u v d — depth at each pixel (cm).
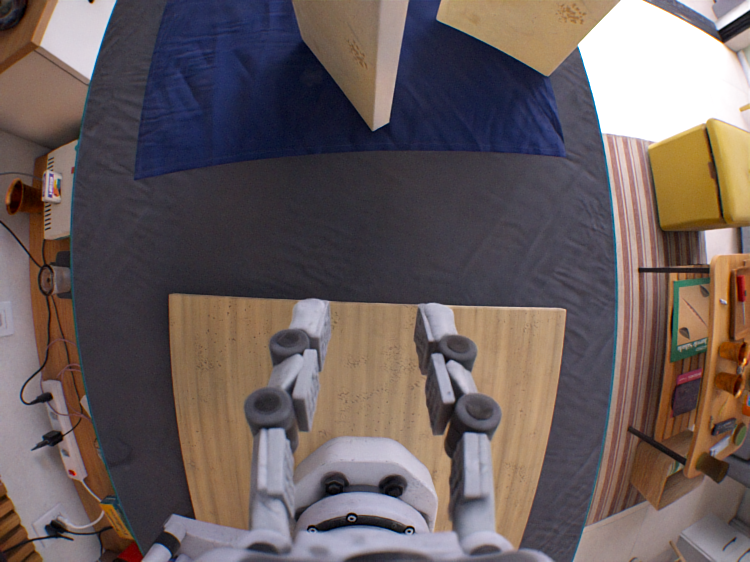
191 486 30.9
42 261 53.9
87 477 55.8
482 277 32.6
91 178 30.8
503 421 31.6
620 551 117.8
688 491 91.9
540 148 32.2
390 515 21.4
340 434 31.1
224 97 31.0
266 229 31.8
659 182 103.7
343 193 31.9
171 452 32.2
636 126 109.7
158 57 30.4
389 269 32.3
